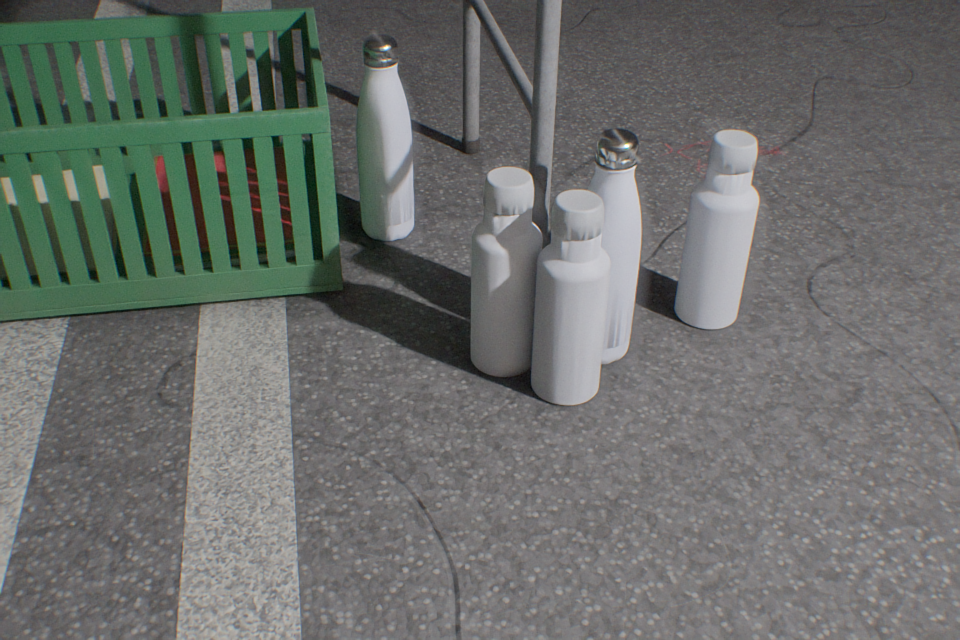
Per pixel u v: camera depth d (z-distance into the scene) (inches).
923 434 40.53
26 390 42.48
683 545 35.74
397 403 41.94
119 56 52.89
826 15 80.99
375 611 33.36
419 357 44.48
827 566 34.99
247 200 44.64
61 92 67.88
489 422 41.00
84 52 52.47
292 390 42.60
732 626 32.94
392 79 47.86
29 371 43.51
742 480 38.38
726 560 35.19
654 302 48.01
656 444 39.98
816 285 49.26
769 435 40.44
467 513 36.94
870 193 56.87
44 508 37.05
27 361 44.08
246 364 43.97
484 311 41.64
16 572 34.63
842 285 49.26
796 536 36.10
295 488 37.93
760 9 82.10
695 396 42.39
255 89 68.35
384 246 52.03
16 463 38.91
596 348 40.60
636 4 82.97
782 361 44.35
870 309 47.62
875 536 36.12
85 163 42.40
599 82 69.66
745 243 43.85
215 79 54.46
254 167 54.13
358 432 40.48
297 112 42.69
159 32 52.50
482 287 41.06
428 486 38.05
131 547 35.56
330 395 42.34
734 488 38.03
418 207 55.36
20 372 43.45
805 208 55.45
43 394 42.27
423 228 53.52
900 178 58.35
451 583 34.32
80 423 40.85
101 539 35.85
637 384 43.02
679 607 33.55
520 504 37.32
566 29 78.13
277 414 41.30
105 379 43.14
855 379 43.35
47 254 44.51
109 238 44.94
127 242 44.83
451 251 51.66
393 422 40.98
